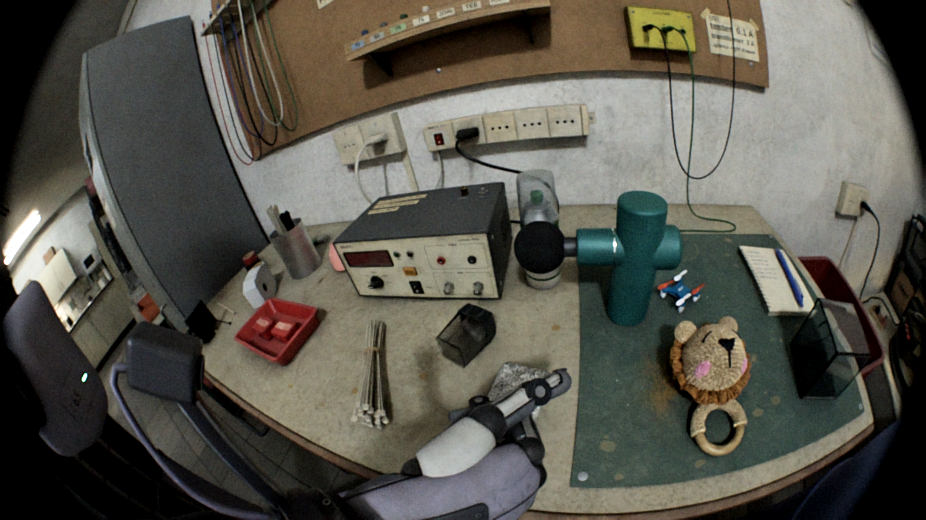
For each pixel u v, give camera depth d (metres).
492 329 0.323
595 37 0.352
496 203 0.377
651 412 0.206
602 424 0.214
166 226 0.530
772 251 0.289
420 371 0.315
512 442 0.116
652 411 0.206
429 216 0.385
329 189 0.714
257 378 0.338
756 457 0.119
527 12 0.328
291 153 0.675
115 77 0.240
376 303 0.434
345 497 0.079
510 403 0.123
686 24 0.262
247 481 0.054
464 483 0.087
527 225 0.288
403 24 0.356
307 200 0.761
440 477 0.089
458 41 0.417
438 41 0.424
